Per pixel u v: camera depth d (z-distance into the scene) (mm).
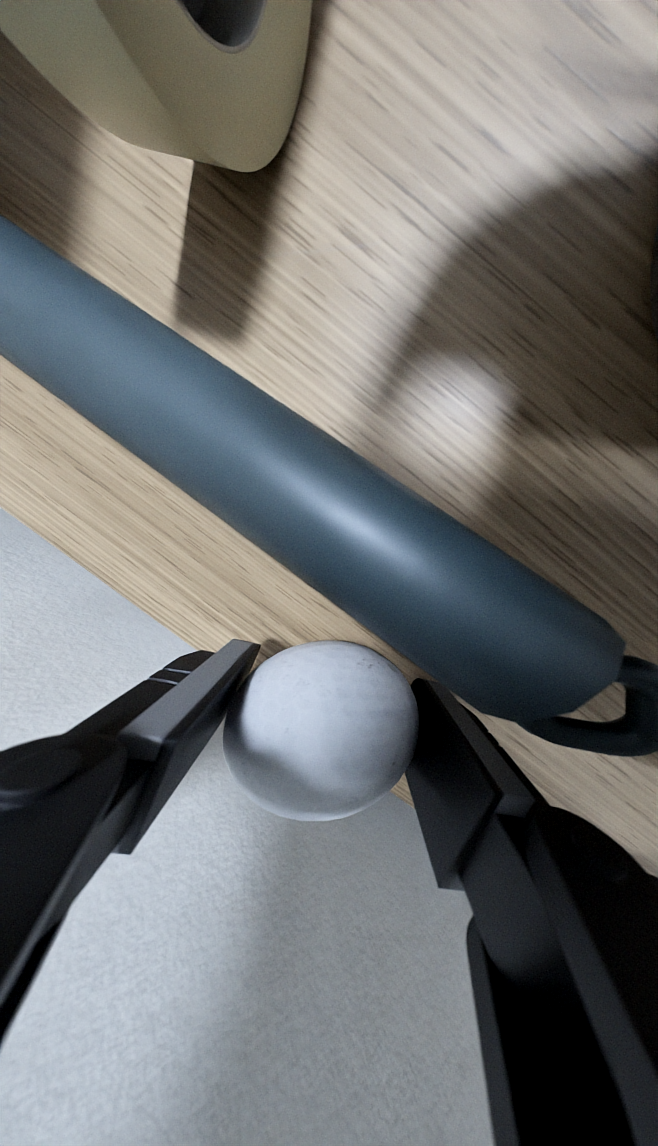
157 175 55
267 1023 55
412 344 55
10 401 77
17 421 78
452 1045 69
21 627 82
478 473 60
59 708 73
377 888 86
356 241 52
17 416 78
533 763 81
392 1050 62
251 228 54
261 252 55
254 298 58
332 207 51
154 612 91
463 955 86
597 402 53
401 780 94
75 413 74
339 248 53
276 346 60
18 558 98
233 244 56
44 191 59
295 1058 54
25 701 70
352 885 83
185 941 57
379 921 80
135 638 102
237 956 59
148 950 53
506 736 80
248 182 52
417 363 56
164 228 57
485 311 52
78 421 75
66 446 78
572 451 56
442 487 62
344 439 63
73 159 56
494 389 55
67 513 85
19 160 58
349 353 58
